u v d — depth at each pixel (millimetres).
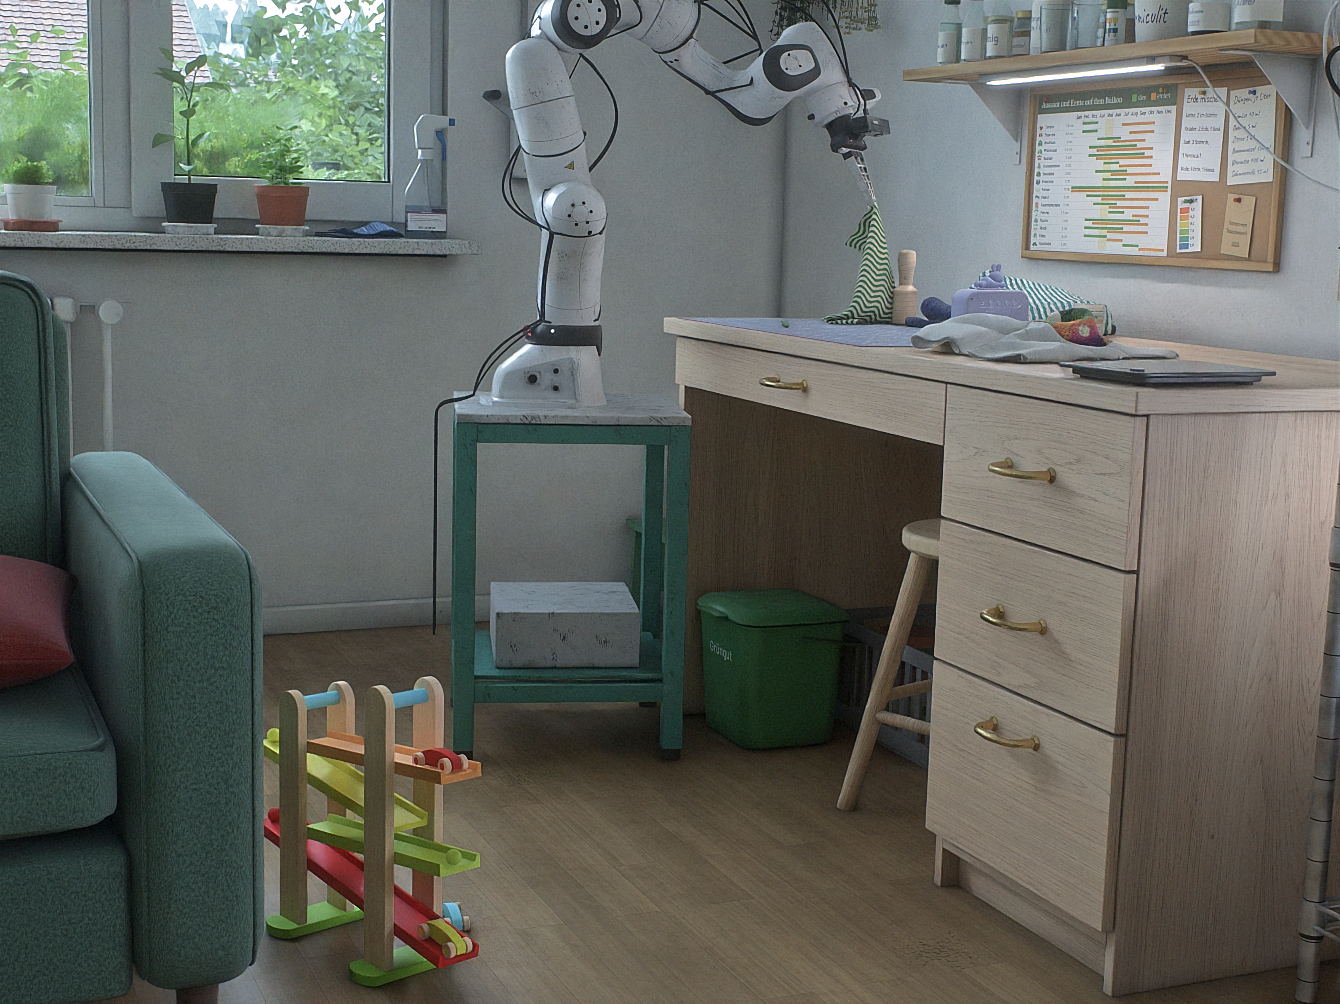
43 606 1924
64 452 2390
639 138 4260
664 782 3099
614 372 4321
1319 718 2182
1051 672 2341
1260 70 2886
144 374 3903
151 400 3916
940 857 2642
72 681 2037
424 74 4061
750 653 3262
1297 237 2844
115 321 3700
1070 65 3077
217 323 3946
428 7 4043
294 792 2384
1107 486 2222
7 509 2248
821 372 2879
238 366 3977
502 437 3100
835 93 3335
